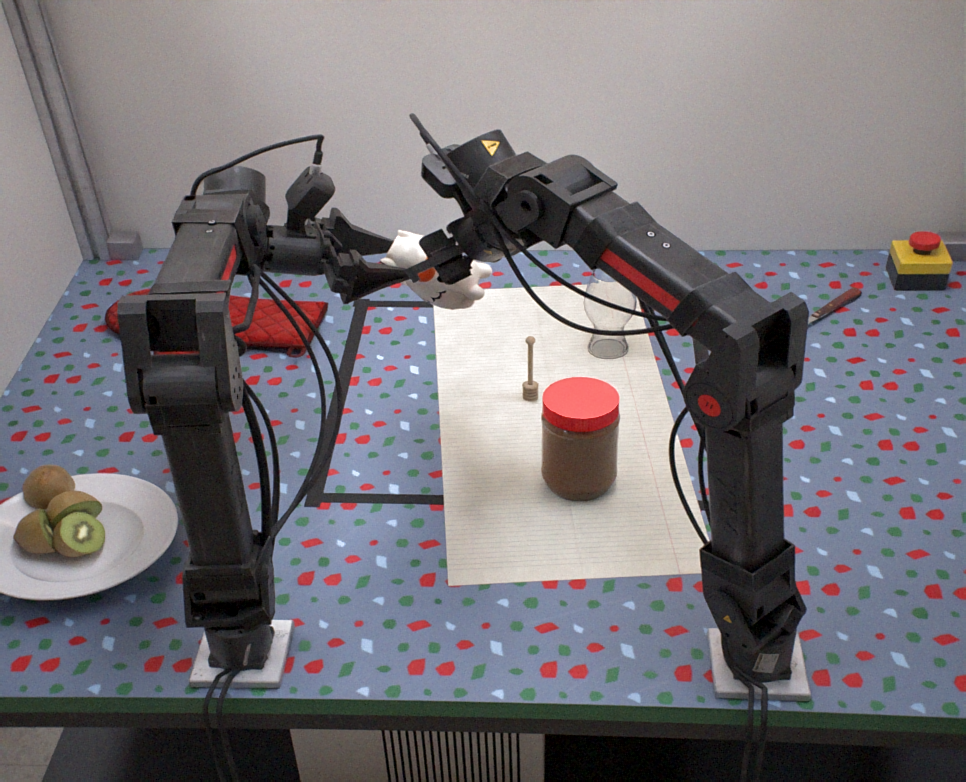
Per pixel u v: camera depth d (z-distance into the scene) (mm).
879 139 1873
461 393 1728
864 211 1955
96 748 1935
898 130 1862
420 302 1915
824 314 1844
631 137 1887
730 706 1297
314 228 1430
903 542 1479
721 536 1219
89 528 1484
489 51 1807
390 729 1365
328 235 1407
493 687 1322
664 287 1099
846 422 1657
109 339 1856
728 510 1190
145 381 1121
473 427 1668
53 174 1922
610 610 1403
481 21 1779
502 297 1920
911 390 1708
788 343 1094
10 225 1776
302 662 1356
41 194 1879
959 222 1961
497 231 1212
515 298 1916
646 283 1114
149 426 1689
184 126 1911
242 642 1305
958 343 1792
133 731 1956
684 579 1438
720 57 1798
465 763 1774
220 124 1906
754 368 1073
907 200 1939
